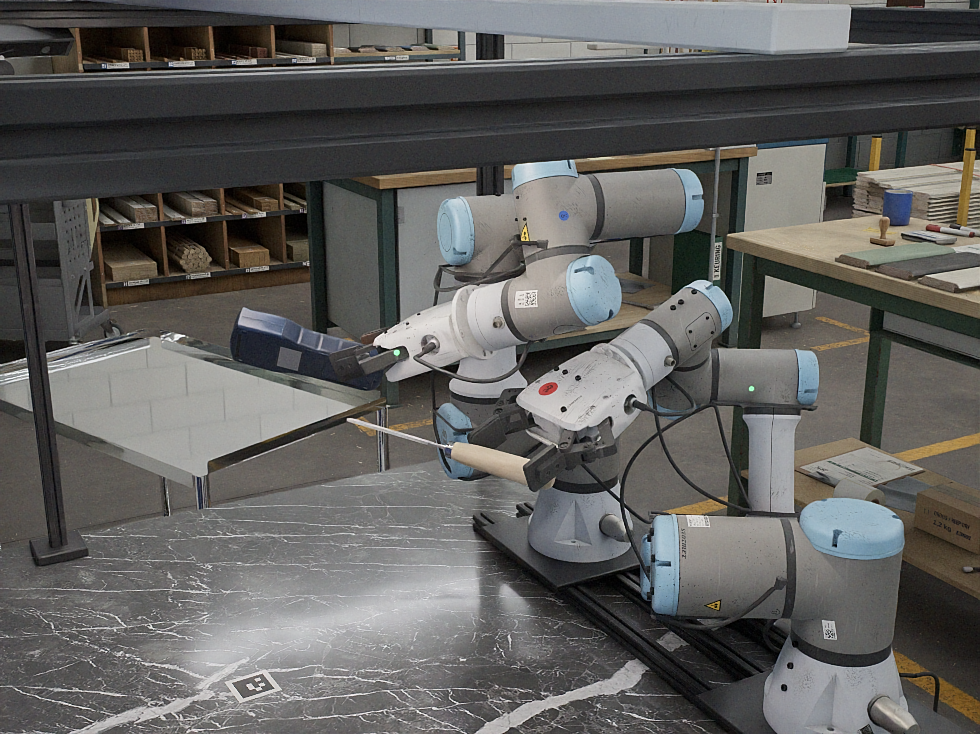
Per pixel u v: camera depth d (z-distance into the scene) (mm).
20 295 1415
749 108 424
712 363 1326
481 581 1450
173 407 2314
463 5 598
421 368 1183
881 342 3748
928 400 4798
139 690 1230
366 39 7169
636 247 6009
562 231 1109
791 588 1055
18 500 3881
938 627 3123
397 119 360
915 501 3382
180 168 326
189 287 6355
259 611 1382
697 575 1058
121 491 3947
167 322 5887
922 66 450
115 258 6308
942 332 2944
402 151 357
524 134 375
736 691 1180
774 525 1080
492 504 1662
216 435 2172
